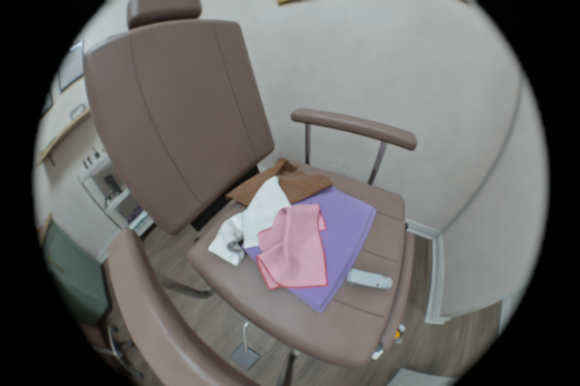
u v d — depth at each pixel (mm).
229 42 292
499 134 194
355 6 299
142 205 221
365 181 869
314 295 222
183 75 232
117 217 762
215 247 289
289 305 218
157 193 244
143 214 857
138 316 55
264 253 258
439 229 696
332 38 464
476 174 383
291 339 168
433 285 500
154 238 859
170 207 273
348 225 329
